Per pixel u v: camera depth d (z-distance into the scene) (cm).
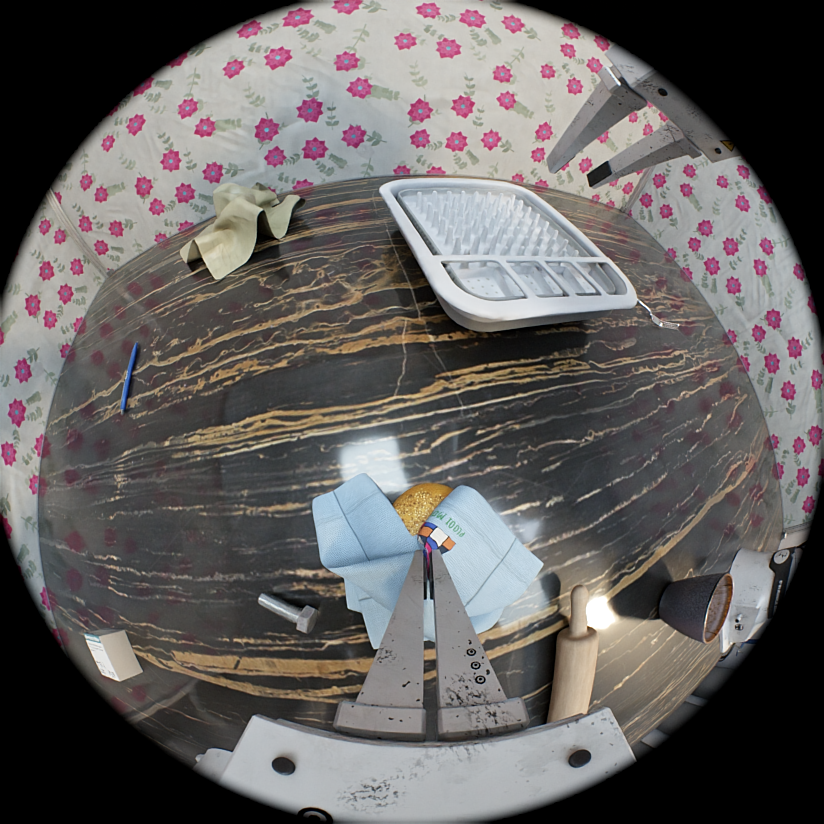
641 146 7.8
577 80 20.1
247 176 38.9
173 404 24.5
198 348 27.7
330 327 28.9
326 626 17.1
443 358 27.6
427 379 26.6
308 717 12.5
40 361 18.9
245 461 22.6
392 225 38.4
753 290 23.9
